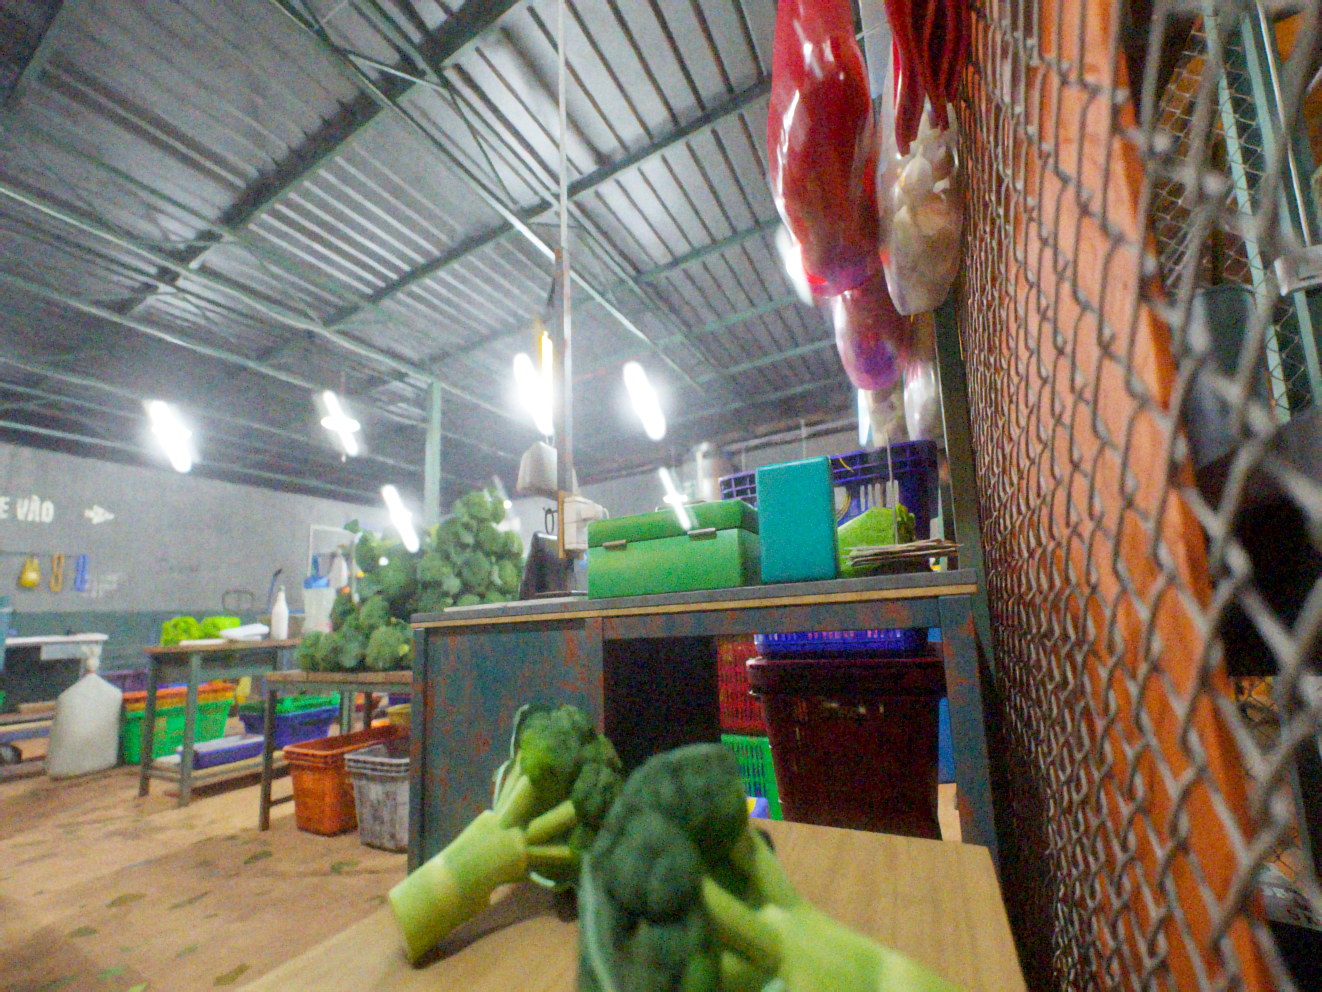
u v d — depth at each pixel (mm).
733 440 9591
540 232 4271
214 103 3113
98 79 2947
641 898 229
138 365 5968
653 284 5014
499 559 2825
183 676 3217
